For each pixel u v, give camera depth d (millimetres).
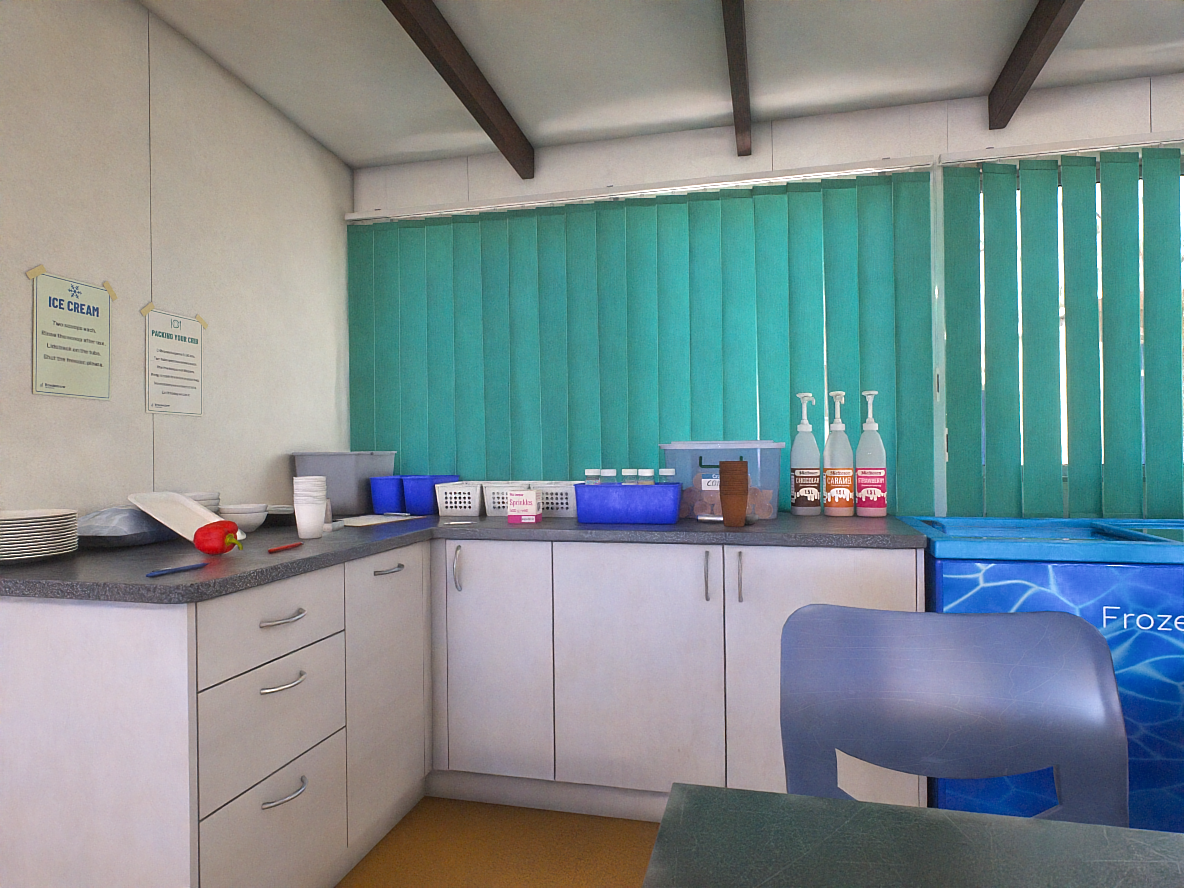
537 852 1919
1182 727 1673
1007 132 2470
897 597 1858
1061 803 983
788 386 2582
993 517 2330
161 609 1284
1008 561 1763
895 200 2472
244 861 1401
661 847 596
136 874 1298
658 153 2759
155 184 2081
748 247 2611
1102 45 2208
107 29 1935
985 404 2397
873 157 2574
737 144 2591
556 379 2780
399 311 2915
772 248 2584
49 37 1779
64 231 1811
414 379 2921
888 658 1078
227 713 1362
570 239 2753
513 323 2811
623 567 2031
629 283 2695
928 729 1047
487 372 2831
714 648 1970
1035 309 2378
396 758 1967
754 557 1944
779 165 2652
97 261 1898
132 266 2002
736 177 2587
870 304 2500
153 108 2077
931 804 1886
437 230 2891
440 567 2165
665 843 602
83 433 1854
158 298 2086
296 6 2051
